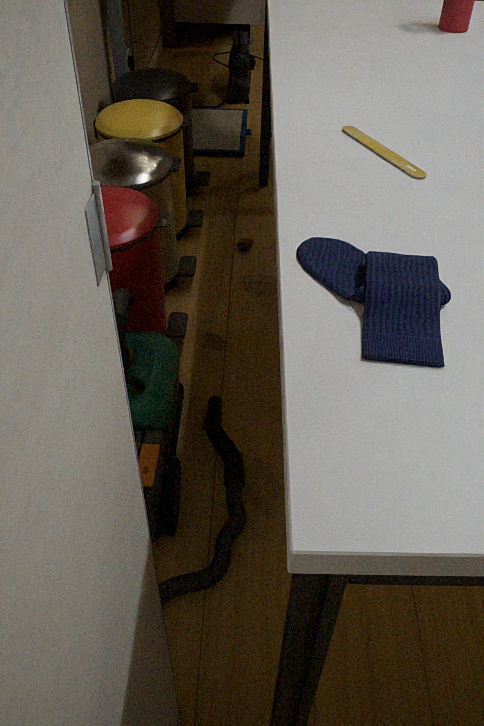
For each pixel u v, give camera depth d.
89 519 0.354
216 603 1.152
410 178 0.715
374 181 0.708
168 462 1.328
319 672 0.538
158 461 1.136
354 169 0.728
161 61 3.145
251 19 3.268
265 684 1.052
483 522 0.396
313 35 1.075
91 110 1.979
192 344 1.650
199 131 2.524
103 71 2.107
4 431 0.226
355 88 0.906
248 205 2.159
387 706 1.030
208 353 1.627
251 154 2.432
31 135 0.242
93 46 1.968
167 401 1.238
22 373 0.242
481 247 0.618
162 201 1.617
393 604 1.156
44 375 0.268
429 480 0.418
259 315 1.740
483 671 1.072
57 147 0.273
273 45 1.033
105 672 0.409
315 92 0.892
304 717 0.621
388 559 0.383
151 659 0.618
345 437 0.443
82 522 0.339
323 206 0.667
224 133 2.515
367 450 0.435
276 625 1.125
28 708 0.261
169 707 0.792
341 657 1.086
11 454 0.234
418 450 0.436
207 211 2.125
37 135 0.248
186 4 3.228
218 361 1.607
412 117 0.837
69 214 0.295
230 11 3.245
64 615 0.310
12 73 0.220
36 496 0.263
